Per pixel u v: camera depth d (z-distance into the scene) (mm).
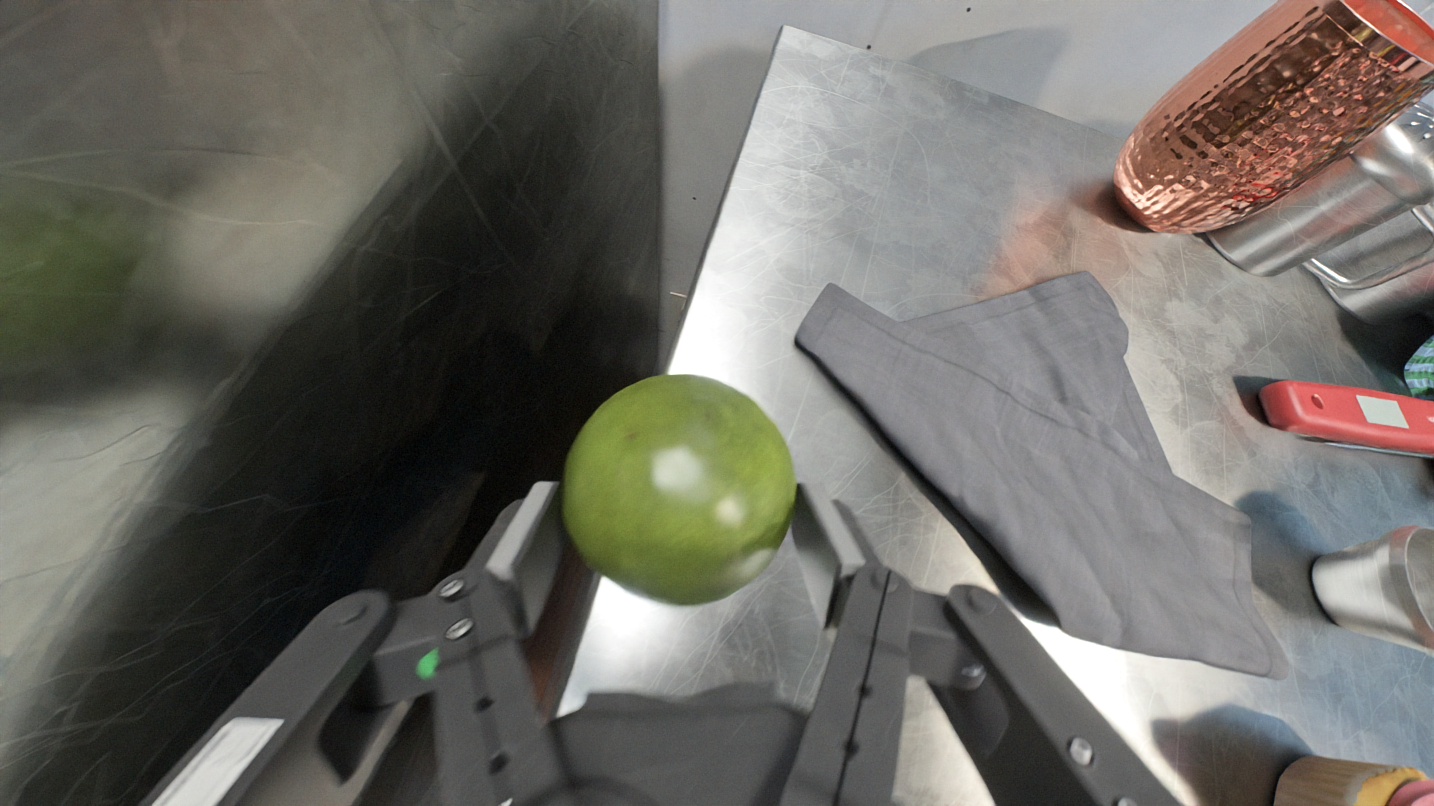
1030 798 63
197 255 79
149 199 69
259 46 78
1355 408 215
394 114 113
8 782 65
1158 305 244
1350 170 209
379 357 134
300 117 90
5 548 61
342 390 123
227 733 54
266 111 83
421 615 81
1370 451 217
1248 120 192
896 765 52
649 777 55
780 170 240
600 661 145
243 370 93
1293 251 245
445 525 203
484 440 219
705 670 148
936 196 250
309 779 58
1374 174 202
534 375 260
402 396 149
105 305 67
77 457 68
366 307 123
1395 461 229
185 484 87
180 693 95
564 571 503
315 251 103
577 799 52
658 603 117
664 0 315
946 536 177
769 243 220
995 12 273
